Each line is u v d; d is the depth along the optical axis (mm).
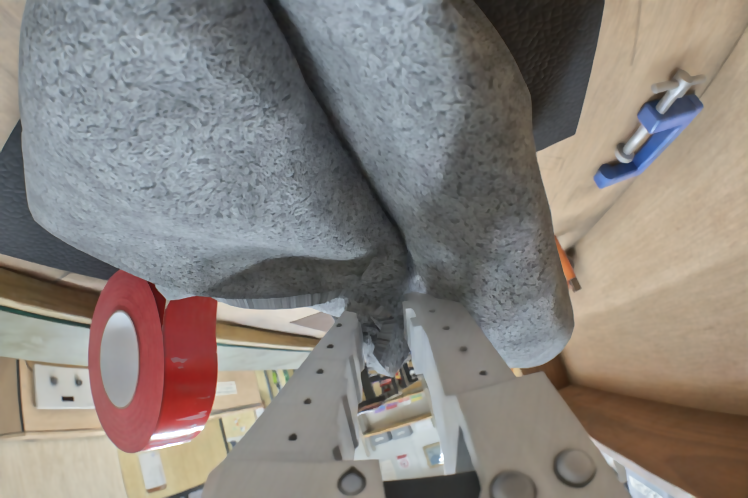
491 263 84
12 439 1031
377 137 77
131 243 95
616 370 510
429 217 86
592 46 119
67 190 67
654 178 289
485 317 97
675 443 251
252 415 4675
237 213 75
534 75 129
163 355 125
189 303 142
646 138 233
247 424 4647
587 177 269
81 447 1518
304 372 80
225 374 2536
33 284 136
